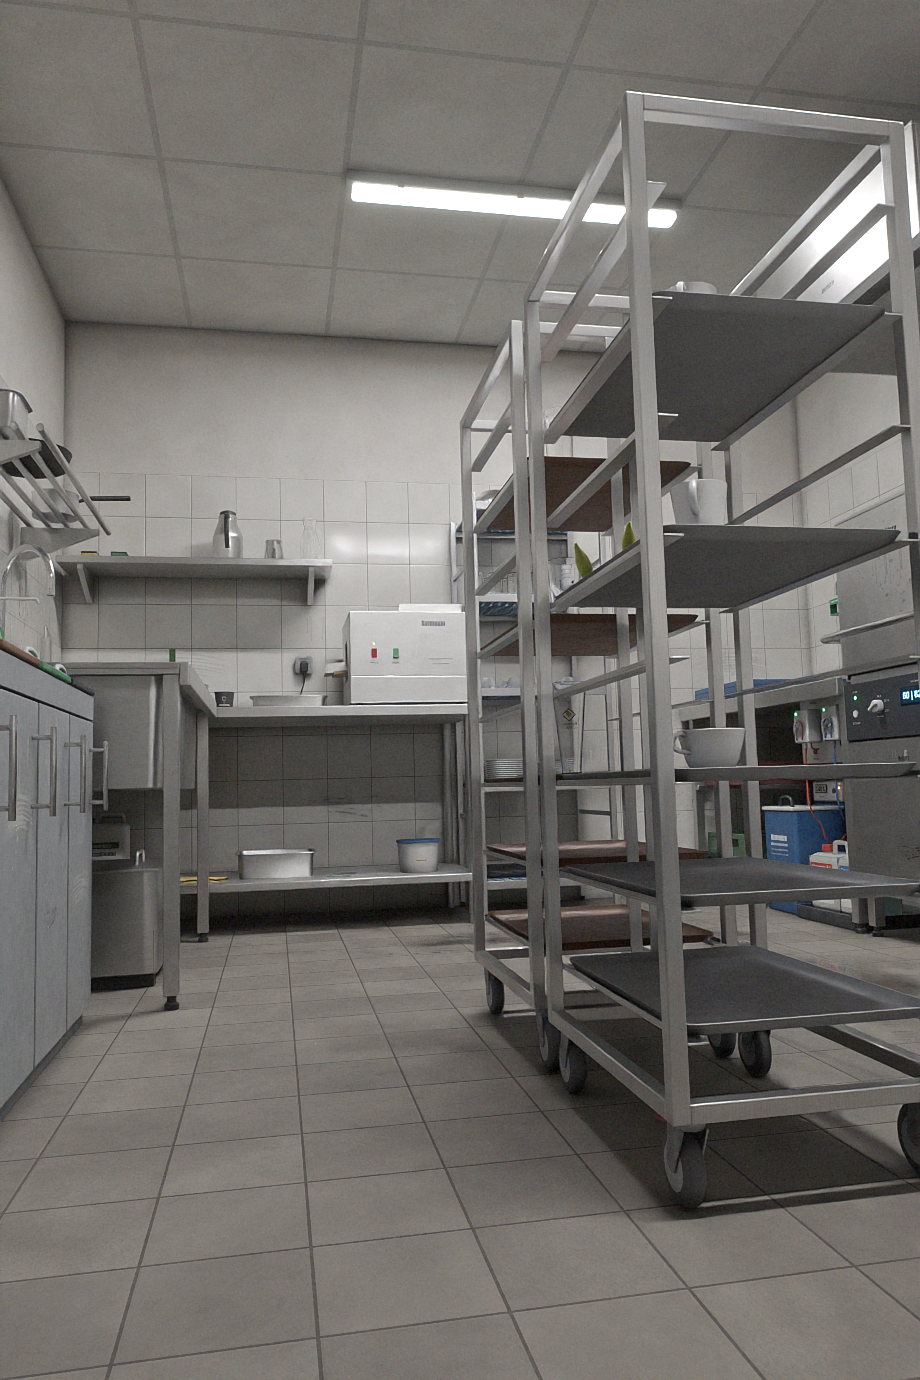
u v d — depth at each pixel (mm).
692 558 1443
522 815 4608
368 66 2916
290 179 3446
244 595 4463
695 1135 1276
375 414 4661
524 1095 1737
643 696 1861
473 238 3850
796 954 3037
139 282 4112
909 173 2809
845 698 3417
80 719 2290
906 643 3093
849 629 3267
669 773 1260
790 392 1660
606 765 4710
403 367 4710
